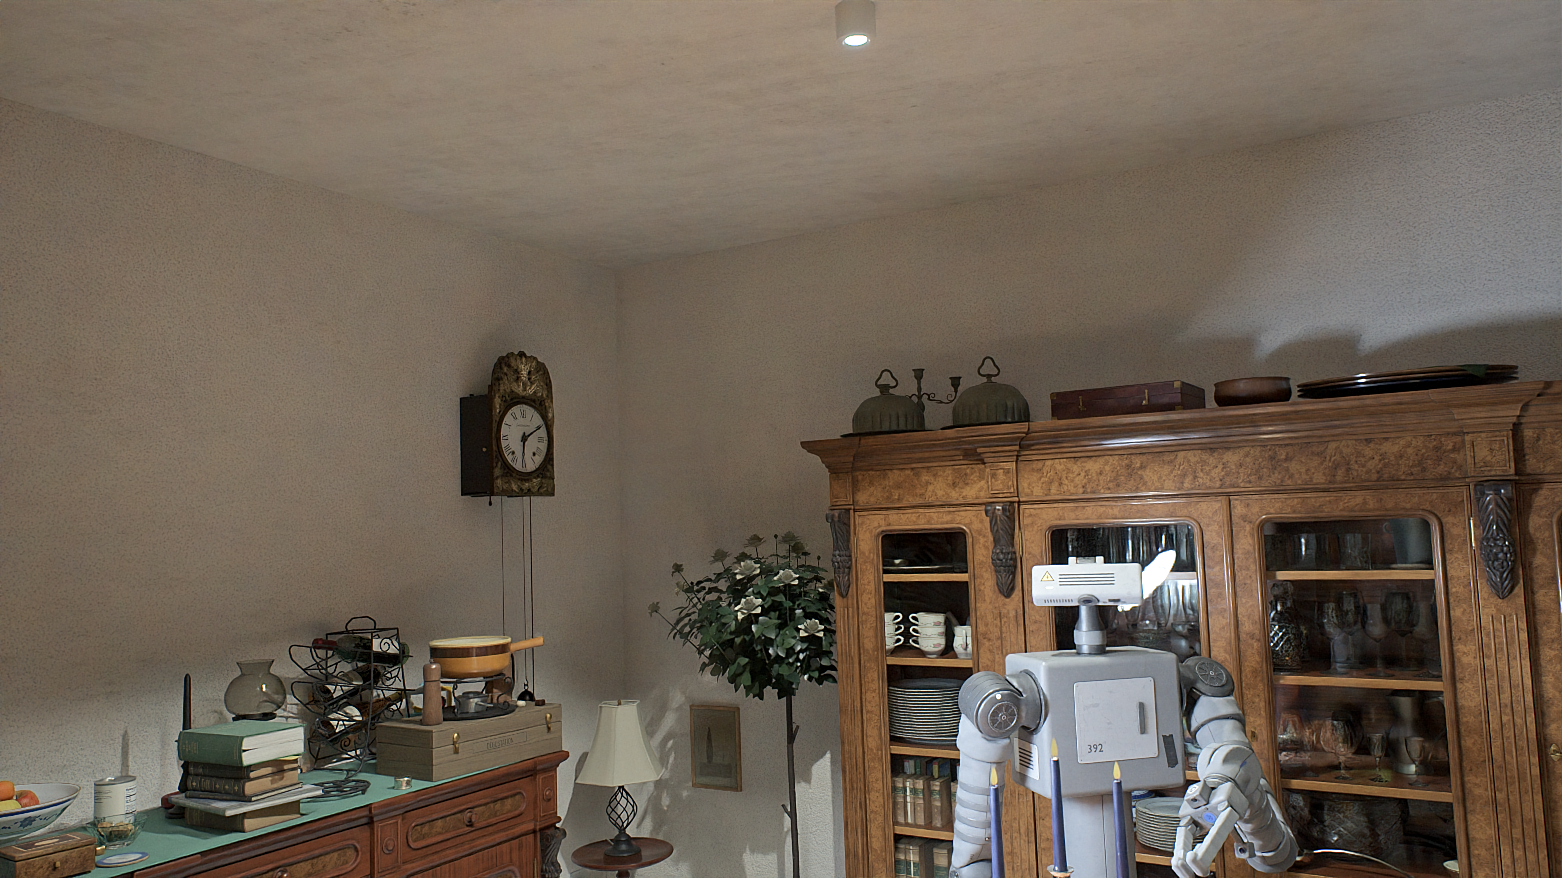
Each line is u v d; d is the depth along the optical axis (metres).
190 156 3.109
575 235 4.099
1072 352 3.635
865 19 2.342
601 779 3.887
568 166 3.335
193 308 3.085
